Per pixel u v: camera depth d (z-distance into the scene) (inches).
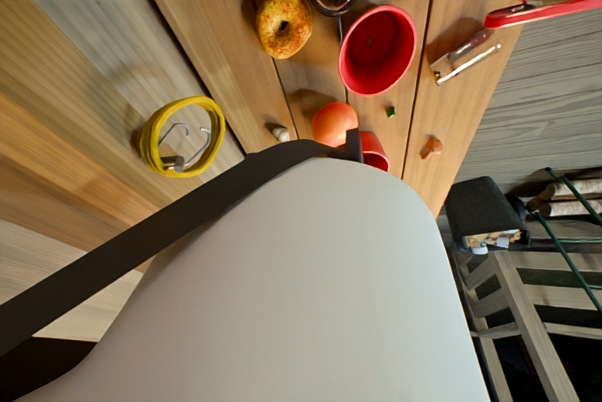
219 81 15.09
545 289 53.97
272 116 19.47
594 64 36.02
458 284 84.03
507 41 12.39
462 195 59.61
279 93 17.54
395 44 12.83
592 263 54.09
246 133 18.33
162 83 12.87
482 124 47.66
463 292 82.36
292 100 17.83
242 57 15.77
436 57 13.62
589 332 46.01
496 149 52.01
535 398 172.46
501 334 62.40
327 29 13.47
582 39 33.80
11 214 5.50
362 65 14.31
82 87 7.61
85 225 5.08
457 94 15.16
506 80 40.10
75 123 7.38
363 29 12.91
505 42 12.44
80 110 7.52
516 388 198.07
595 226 58.59
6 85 5.97
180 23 11.97
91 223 4.86
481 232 51.27
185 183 11.82
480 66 13.59
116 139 8.59
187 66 14.81
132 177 9.12
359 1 12.14
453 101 15.59
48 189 3.67
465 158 55.70
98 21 9.82
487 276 67.59
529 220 71.01
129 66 11.19
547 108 42.68
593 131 44.63
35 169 3.20
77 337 8.63
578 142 47.05
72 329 8.50
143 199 4.72
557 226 61.51
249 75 16.77
